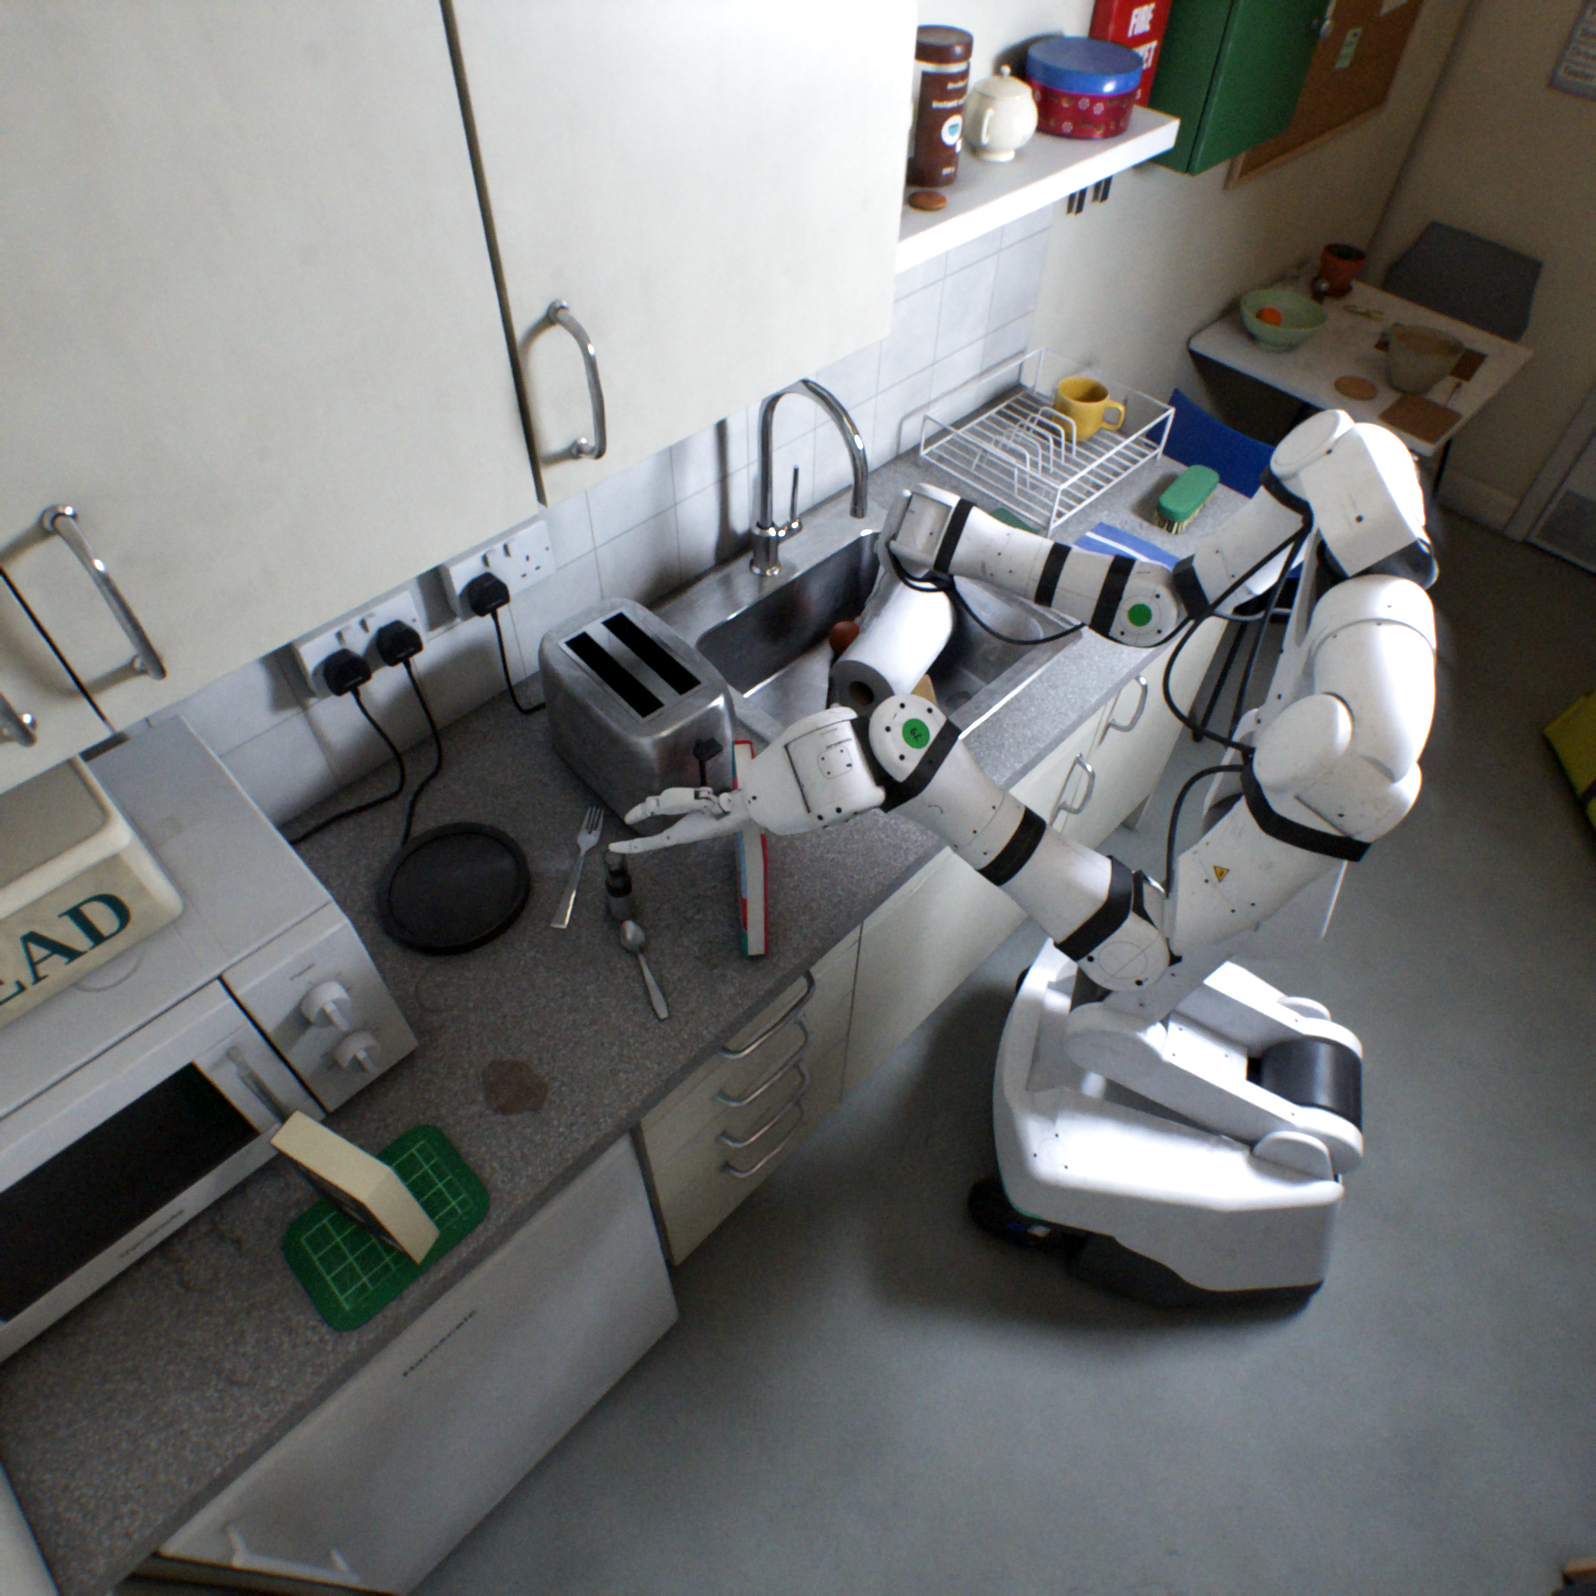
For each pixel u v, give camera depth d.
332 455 0.794
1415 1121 2.092
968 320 1.837
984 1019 2.209
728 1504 1.658
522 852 1.306
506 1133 1.105
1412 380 2.404
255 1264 1.015
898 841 1.362
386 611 1.240
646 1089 1.140
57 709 0.748
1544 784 2.673
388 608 1.240
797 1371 1.781
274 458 0.763
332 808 1.369
